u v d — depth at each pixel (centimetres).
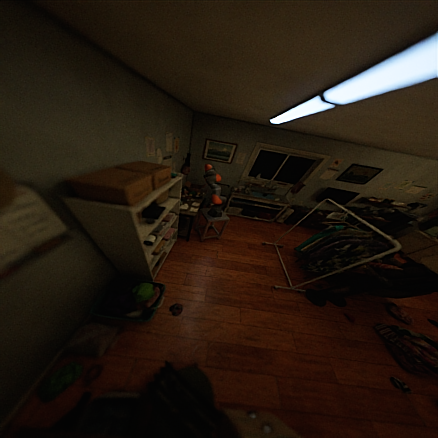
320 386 119.1
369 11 28.3
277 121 148.4
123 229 84.3
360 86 48.6
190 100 149.5
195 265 204.4
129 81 90.1
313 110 86.1
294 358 132.2
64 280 90.9
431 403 121.4
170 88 116.8
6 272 56.7
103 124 82.3
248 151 265.2
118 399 86.1
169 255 212.1
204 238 243.9
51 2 43.3
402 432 105.4
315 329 157.0
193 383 83.3
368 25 31.3
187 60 63.3
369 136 156.4
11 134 49.6
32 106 52.3
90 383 101.0
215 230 268.0
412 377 134.7
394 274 167.5
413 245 304.5
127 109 95.8
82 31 56.2
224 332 140.5
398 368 138.9
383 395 120.8
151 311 138.6
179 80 92.4
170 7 36.7
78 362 108.3
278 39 40.4
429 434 106.7
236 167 291.9
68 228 81.2
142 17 42.2
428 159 244.3
